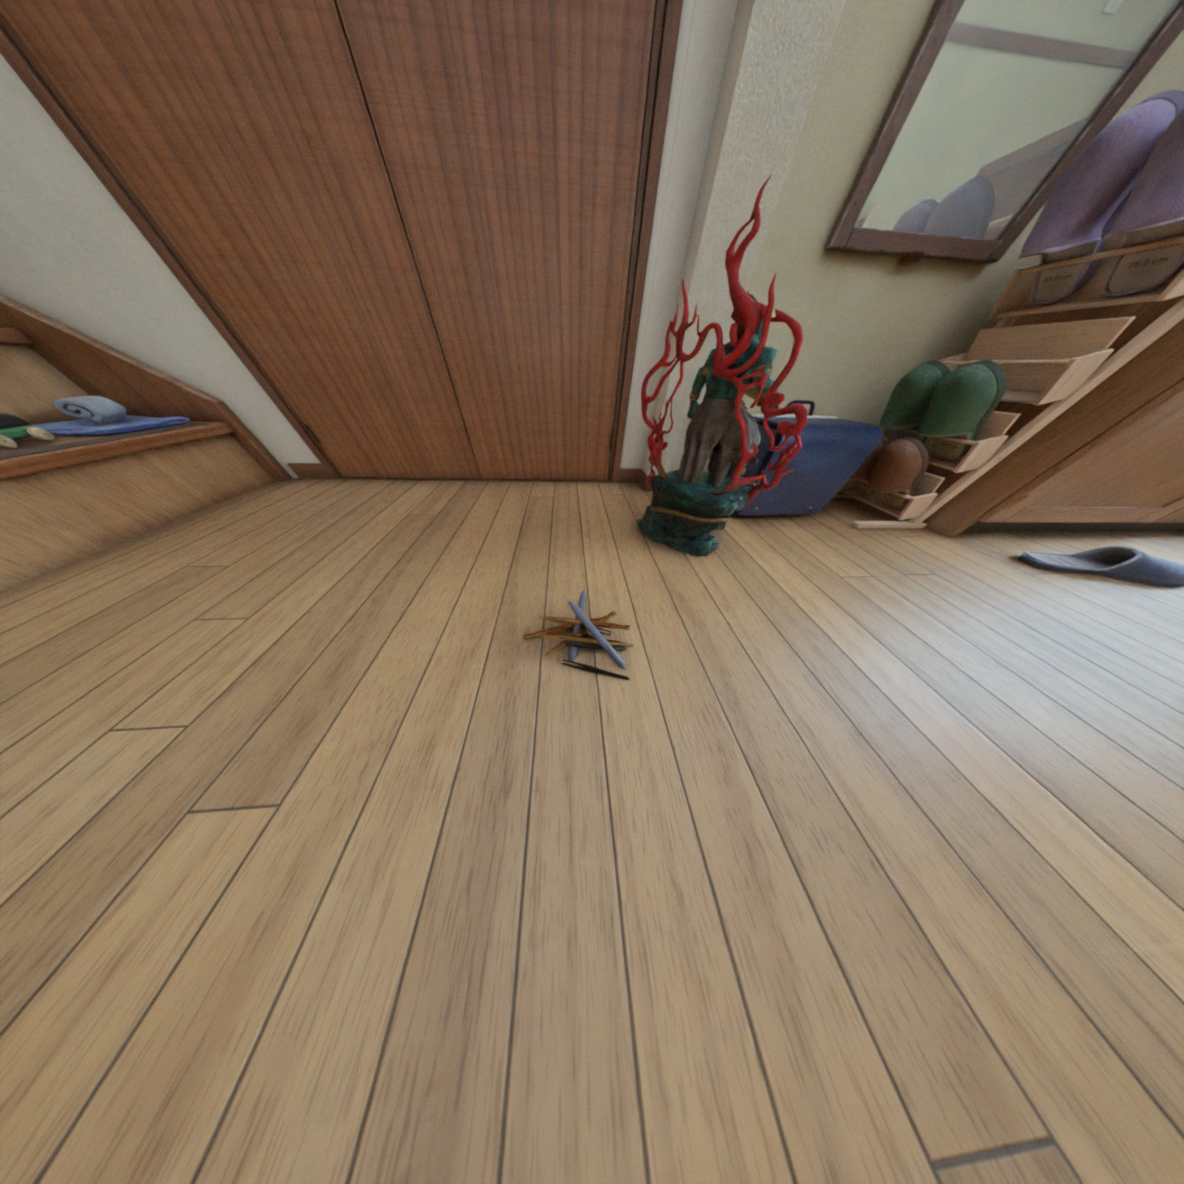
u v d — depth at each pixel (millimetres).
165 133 445
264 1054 166
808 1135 154
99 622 417
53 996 178
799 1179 145
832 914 217
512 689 356
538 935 204
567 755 299
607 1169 145
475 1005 181
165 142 451
